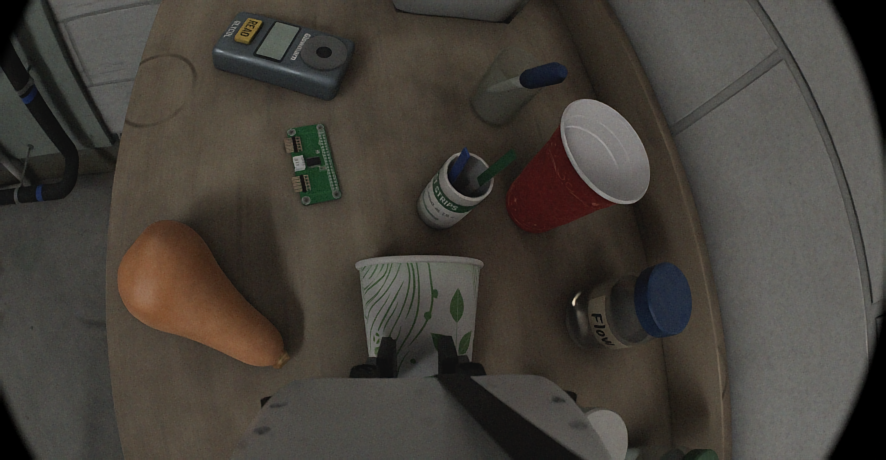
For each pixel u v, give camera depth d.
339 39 0.320
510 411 0.092
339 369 0.268
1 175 0.787
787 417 0.223
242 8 0.333
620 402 0.327
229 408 0.234
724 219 0.314
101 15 0.501
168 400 0.220
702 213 0.339
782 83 0.233
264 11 0.339
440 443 0.086
